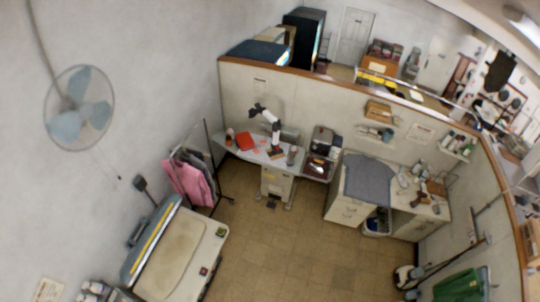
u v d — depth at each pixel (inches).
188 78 76.44
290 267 96.41
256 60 91.53
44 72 23.80
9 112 17.85
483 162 65.94
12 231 19.38
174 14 55.33
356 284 90.65
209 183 79.11
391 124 81.00
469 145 73.08
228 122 120.27
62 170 34.08
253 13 109.92
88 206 43.70
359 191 87.99
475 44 165.34
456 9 61.27
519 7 15.81
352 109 89.37
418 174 97.54
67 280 34.50
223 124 122.25
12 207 20.06
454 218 77.28
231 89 102.67
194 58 75.46
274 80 91.83
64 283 33.08
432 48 197.85
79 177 39.69
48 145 29.19
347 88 82.79
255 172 134.70
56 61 25.79
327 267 96.98
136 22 43.04
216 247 72.40
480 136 71.09
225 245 101.57
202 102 92.53
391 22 198.93
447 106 229.28
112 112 37.52
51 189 31.19
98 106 32.92
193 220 72.73
